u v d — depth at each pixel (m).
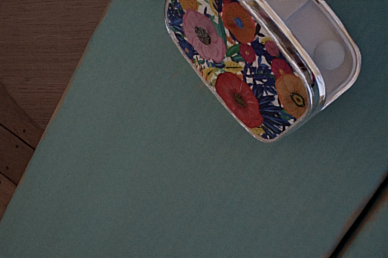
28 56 0.437
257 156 0.157
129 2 0.169
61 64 0.427
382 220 0.145
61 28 0.425
